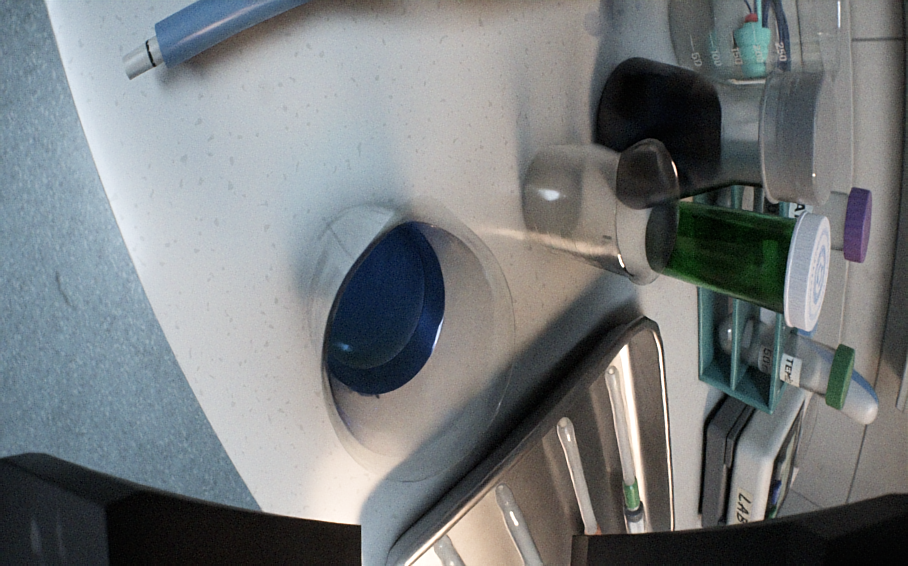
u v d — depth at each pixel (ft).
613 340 0.670
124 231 0.349
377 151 0.487
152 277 0.374
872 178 1.101
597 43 0.636
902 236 1.050
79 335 2.292
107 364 2.442
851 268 1.288
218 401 0.434
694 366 0.988
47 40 1.824
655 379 0.775
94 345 2.368
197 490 2.960
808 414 1.064
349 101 0.458
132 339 2.533
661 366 0.751
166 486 2.808
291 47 0.412
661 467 0.871
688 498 1.136
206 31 0.315
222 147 0.393
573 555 0.329
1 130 1.735
